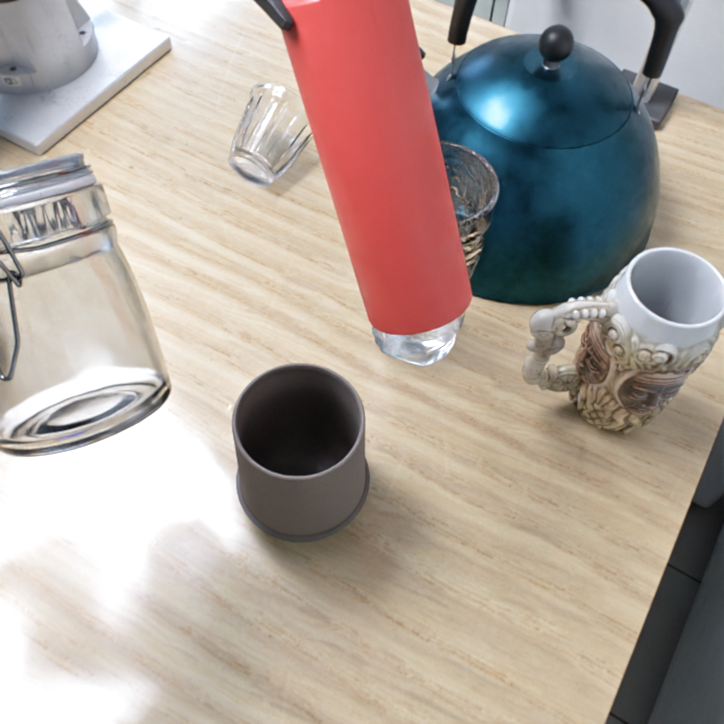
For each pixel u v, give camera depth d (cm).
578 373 54.4
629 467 55.5
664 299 52.6
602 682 47.5
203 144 72.0
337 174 34.2
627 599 50.4
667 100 75.9
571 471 55.2
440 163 34.9
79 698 46.0
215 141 72.2
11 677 46.5
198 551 51.1
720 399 58.9
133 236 65.6
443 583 50.5
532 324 48.9
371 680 47.1
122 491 53.2
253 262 64.5
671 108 77.1
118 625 48.3
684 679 121.1
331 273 64.2
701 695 110.2
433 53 80.5
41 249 31.2
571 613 49.7
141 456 54.6
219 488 53.5
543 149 56.1
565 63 58.0
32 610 48.7
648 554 52.1
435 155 34.4
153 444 55.2
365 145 32.7
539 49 56.5
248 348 59.9
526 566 51.3
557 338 50.8
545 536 52.5
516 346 60.9
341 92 31.6
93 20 79.2
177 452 54.9
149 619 48.6
